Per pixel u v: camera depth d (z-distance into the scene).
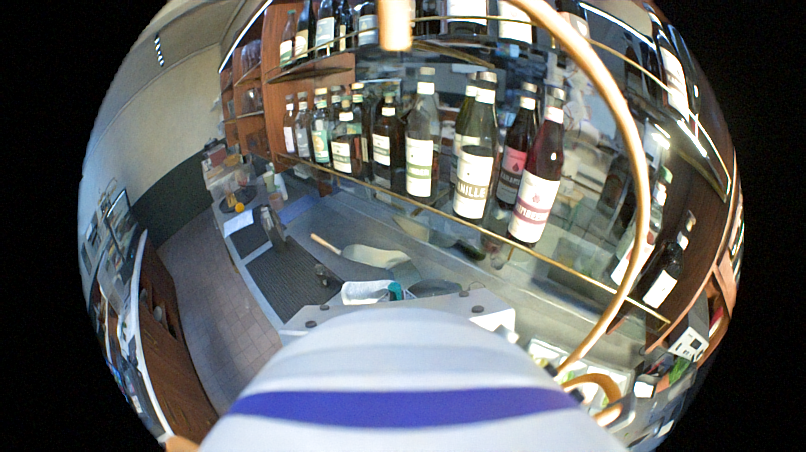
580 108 0.328
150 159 1.336
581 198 0.432
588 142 0.357
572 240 0.496
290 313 0.659
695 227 0.117
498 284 0.731
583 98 0.309
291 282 0.771
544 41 0.282
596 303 0.504
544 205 0.329
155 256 1.109
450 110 0.539
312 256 0.879
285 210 1.156
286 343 0.087
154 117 1.036
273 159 0.807
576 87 0.305
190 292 1.503
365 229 1.038
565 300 0.586
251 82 0.950
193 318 1.269
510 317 0.093
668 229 0.249
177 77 1.073
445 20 0.316
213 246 2.142
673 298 0.166
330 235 1.001
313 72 0.746
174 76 0.983
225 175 1.723
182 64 0.982
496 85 0.428
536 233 0.367
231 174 1.764
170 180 1.952
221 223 1.066
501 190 0.484
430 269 0.854
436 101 0.547
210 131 2.394
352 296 0.212
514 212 0.379
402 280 0.805
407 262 0.875
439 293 0.524
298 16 0.494
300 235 0.996
